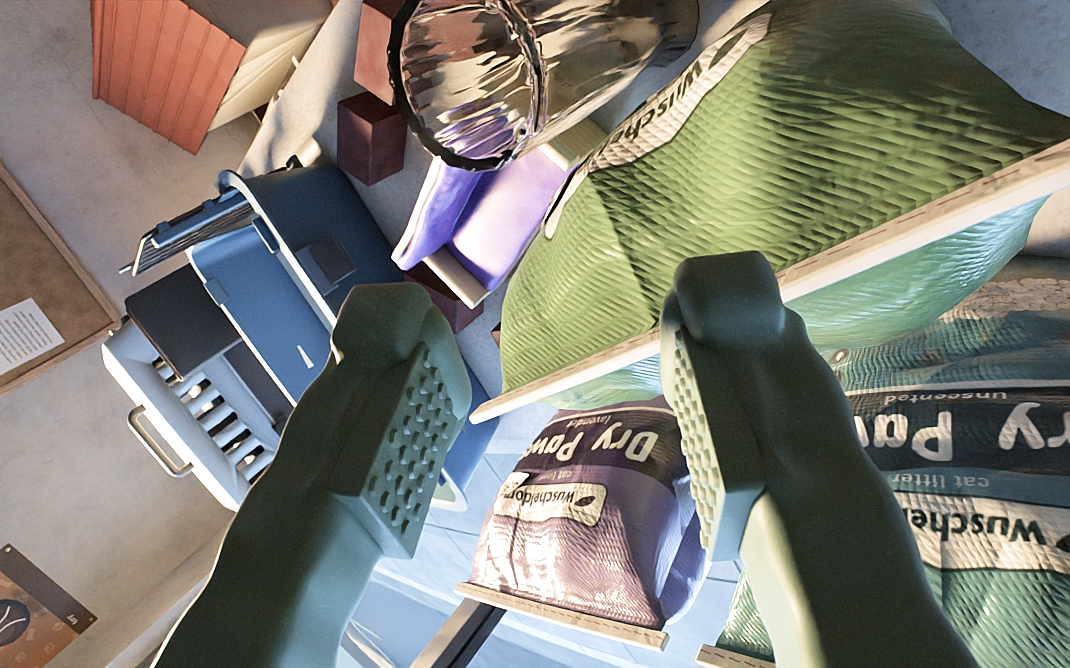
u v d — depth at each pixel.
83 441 1.327
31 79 1.349
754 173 0.119
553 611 0.313
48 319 1.302
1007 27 0.231
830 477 0.059
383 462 0.075
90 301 1.376
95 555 1.302
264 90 1.603
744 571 0.231
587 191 0.167
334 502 0.070
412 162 0.544
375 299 0.087
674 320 0.082
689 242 0.139
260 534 0.067
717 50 0.137
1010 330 0.225
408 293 0.088
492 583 0.377
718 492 0.062
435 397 0.091
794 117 0.110
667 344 0.086
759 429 0.065
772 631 0.060
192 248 0.703
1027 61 0.234
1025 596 0.153
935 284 0.110
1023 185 0.071
